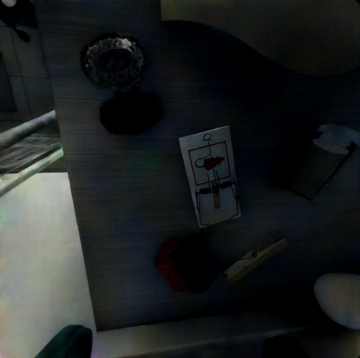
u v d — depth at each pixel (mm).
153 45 133
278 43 120
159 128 152
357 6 79
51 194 656
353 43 110
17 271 320
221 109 154
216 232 196
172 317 229
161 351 200
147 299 213
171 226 185
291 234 212
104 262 188
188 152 156
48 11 119
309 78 156
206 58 140
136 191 168
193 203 180
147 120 134
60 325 237
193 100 149
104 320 214
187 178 171
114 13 124
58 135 904
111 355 195
